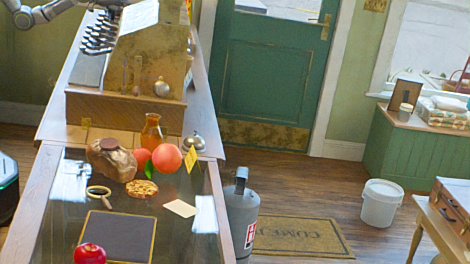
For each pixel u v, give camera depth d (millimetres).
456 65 9875
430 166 4802
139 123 2363
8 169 3315
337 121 4934
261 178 4485
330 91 4769
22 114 4410
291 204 4233
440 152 4753
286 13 10643
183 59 2307
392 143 4632
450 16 14425
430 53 10256
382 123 4776
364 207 4203
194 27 3979
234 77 4604
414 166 4775
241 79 4622
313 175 4719
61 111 2407
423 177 4843
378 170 4796
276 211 4102
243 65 4570
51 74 4318
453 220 3339
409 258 3816
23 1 4039
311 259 3680
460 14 15079
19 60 4227
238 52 4512
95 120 2323
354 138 5043
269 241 3738
